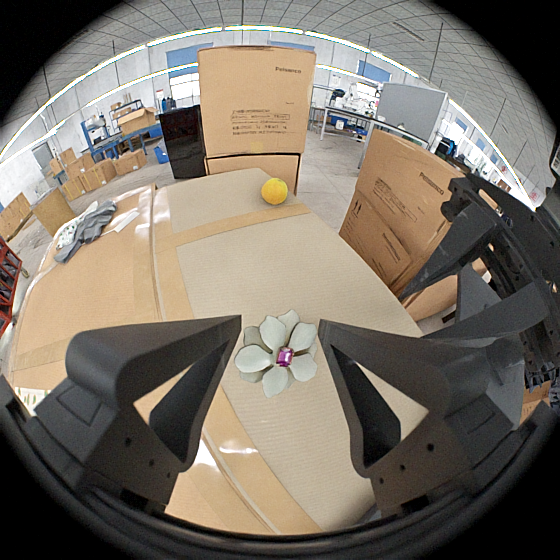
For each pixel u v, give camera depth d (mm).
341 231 1224
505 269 63
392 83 1743
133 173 2083
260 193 484
